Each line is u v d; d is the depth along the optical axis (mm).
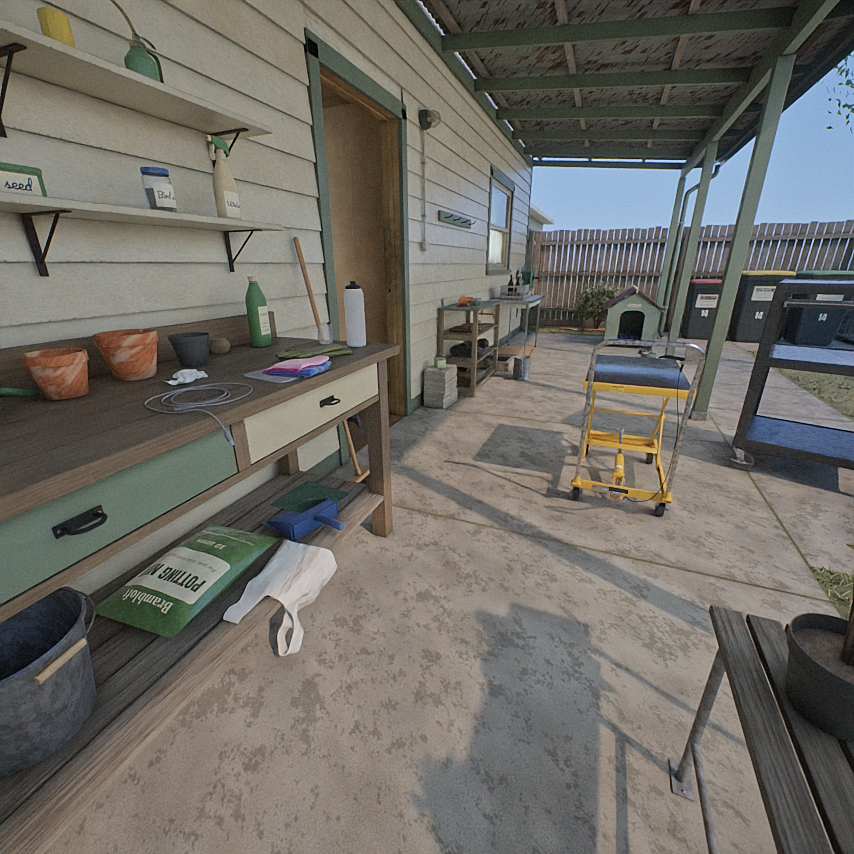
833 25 2599
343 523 1638
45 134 1073
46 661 807
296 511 1713
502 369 4869
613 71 3516
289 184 1888
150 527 840
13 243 1046
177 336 1349
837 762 626
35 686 799
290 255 1954
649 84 3356
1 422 862
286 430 1184
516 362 4486
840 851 533
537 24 2903
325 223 2142
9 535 631
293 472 2028
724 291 2980
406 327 3199
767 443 2383
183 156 1418
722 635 841
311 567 1396
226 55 1523
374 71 2417
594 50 3182
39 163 1075
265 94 1700
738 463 2517
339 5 2051
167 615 1115
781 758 632
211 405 958
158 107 1235
